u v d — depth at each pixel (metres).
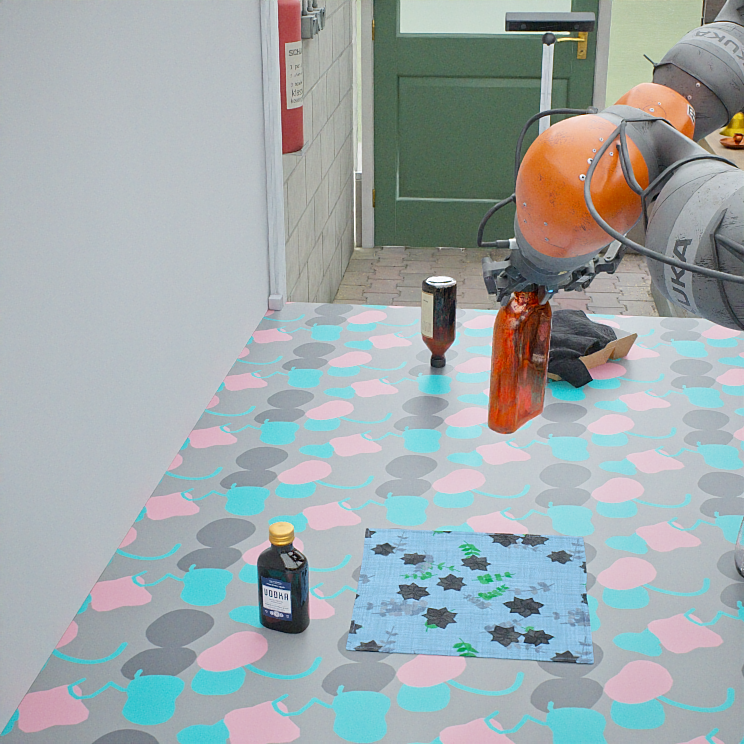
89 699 1.437
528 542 1.764
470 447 2.052
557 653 1.516
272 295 2.690
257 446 2.058
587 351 2.370
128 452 1.780
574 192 1.190
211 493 1.905
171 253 1.946
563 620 1.582
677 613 1.599
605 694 1.444
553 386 2.290
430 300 2.309
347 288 5.605
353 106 5.969
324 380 2.319
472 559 1.720
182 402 2.049
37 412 1.441
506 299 1.528
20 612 1.419
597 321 2.482
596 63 5.755
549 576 1.680
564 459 2.011
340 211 5.581
